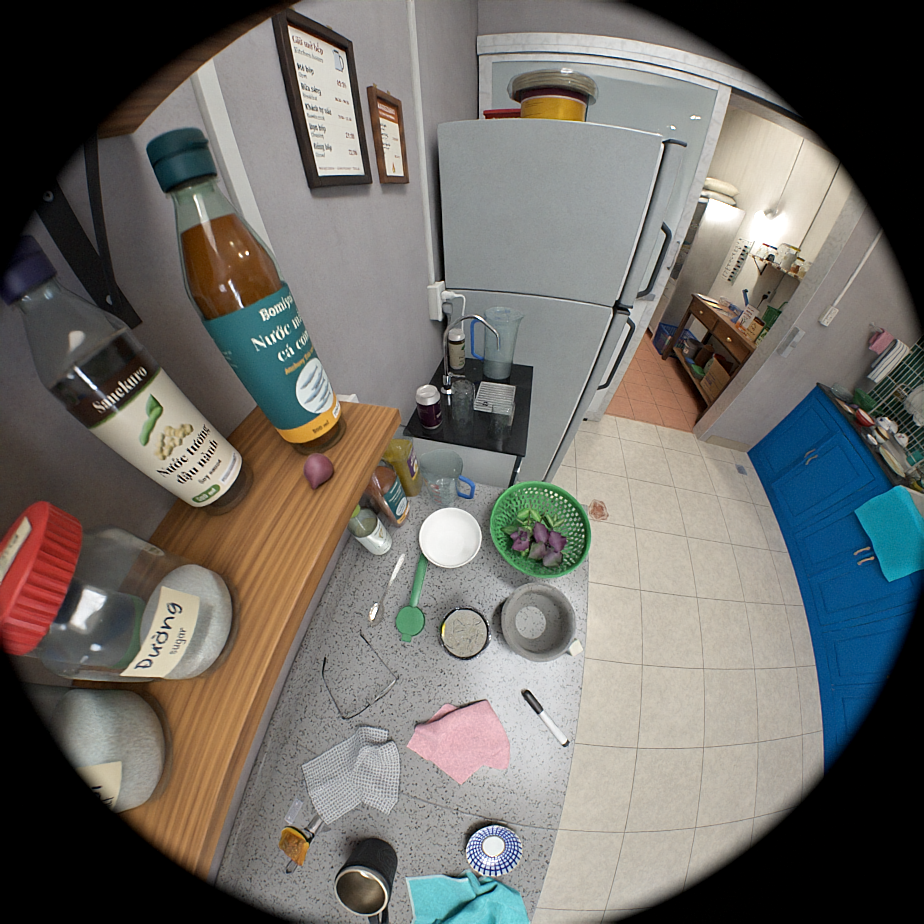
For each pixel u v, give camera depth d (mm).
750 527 1329
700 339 2409
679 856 383
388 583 573
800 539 1094
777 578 1087
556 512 643
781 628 907
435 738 366
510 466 698
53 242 62
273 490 212
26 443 78
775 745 555
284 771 324
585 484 1651
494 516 597
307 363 179
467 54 476
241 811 230
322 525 190
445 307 812
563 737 358
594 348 845
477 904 165
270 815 261
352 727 392
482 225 637
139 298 138
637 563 1300
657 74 413
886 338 565
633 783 658
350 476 218
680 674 915
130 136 70
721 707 767
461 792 317
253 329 134
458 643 403
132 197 98
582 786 692
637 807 585
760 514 1375
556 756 346
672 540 1357
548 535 577
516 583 568
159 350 169
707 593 1133
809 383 1090
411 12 201
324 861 216
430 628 517
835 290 661
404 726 397
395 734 387
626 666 989
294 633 154
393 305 586
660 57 352
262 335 140
